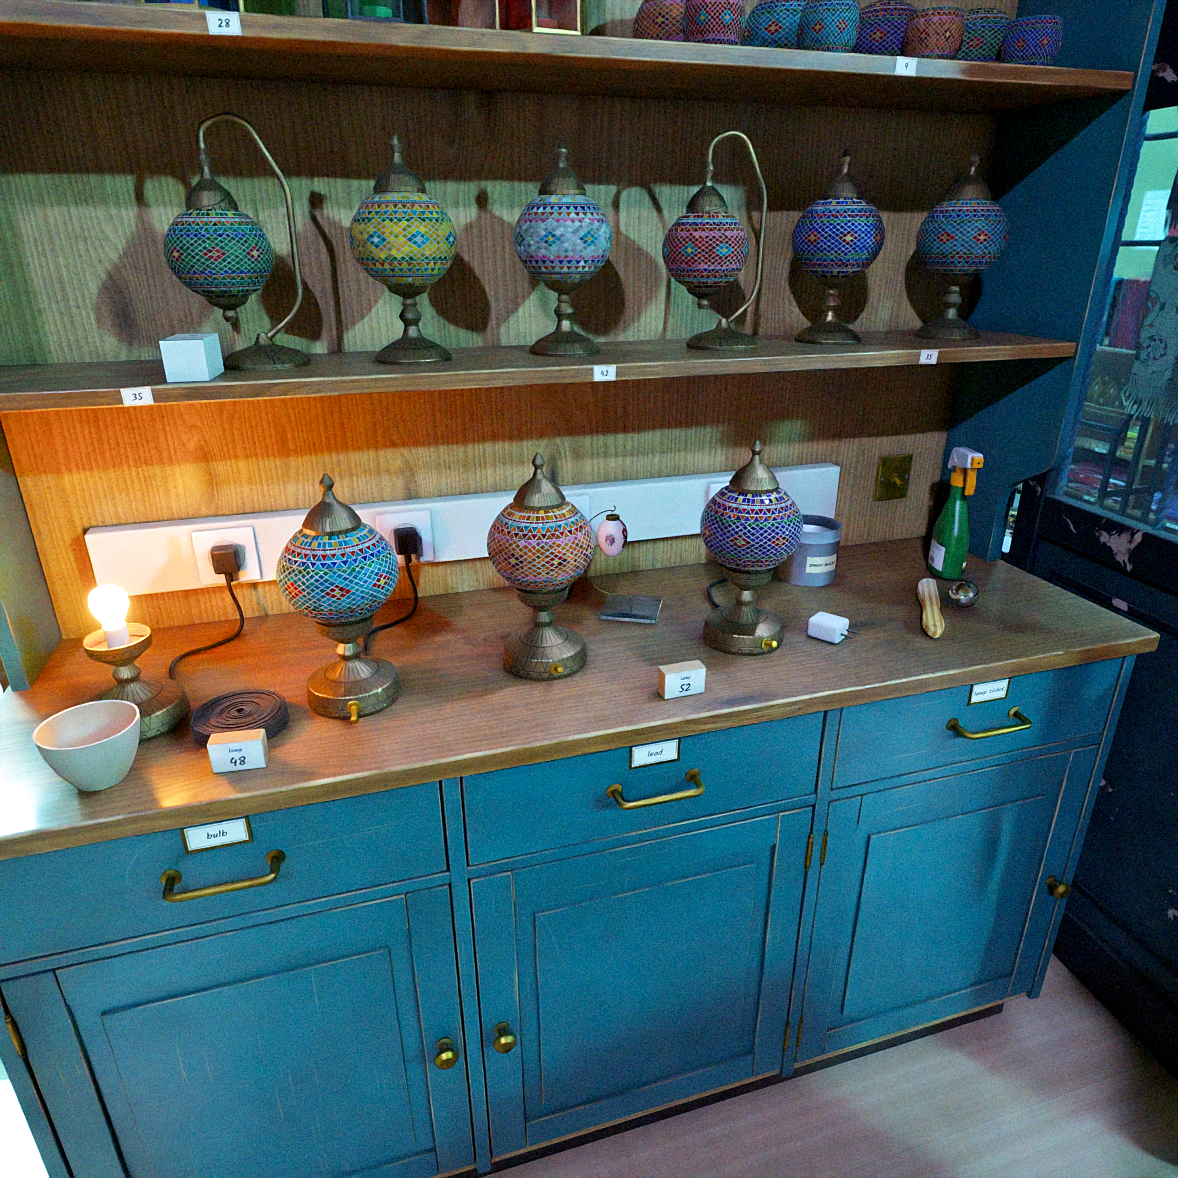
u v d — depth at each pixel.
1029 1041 1.568
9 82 0.981
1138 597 1.468
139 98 1.023
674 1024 1.274
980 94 1.176
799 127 1.277
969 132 1.363
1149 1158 1.368
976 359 1.234
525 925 1.114
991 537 1.501
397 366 1.057
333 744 0.974
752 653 1.174
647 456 1.407
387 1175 1.206
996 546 1.511
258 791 0.893
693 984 1.252
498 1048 1.129
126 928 0.928
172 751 0.962
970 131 1.362
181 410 1.167
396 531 1.259
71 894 0.893
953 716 1.200
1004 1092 1.474
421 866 1.017
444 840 1.016
